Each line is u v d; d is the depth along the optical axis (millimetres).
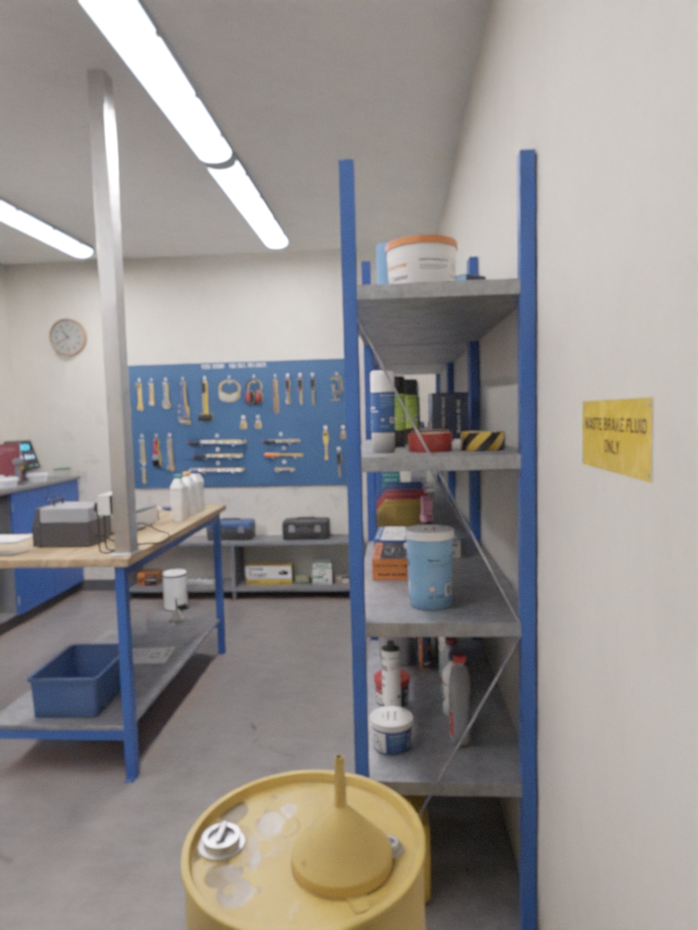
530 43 1439
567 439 1197
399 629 1511
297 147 3006
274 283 4936
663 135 751
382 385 1593
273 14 2004
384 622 1514
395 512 2575
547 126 1300
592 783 1084
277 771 2521
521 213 1407
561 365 1229
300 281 4920
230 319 4985
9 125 2705
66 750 2725
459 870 1787
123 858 2045
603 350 981
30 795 2404
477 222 2384
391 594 1745
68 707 2553
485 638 2398
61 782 2485
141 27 1954
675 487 738
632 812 897
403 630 1510
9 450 4694
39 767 2597
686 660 718
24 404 5168
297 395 4980
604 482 989
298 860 973
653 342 792
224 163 3043
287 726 2884
